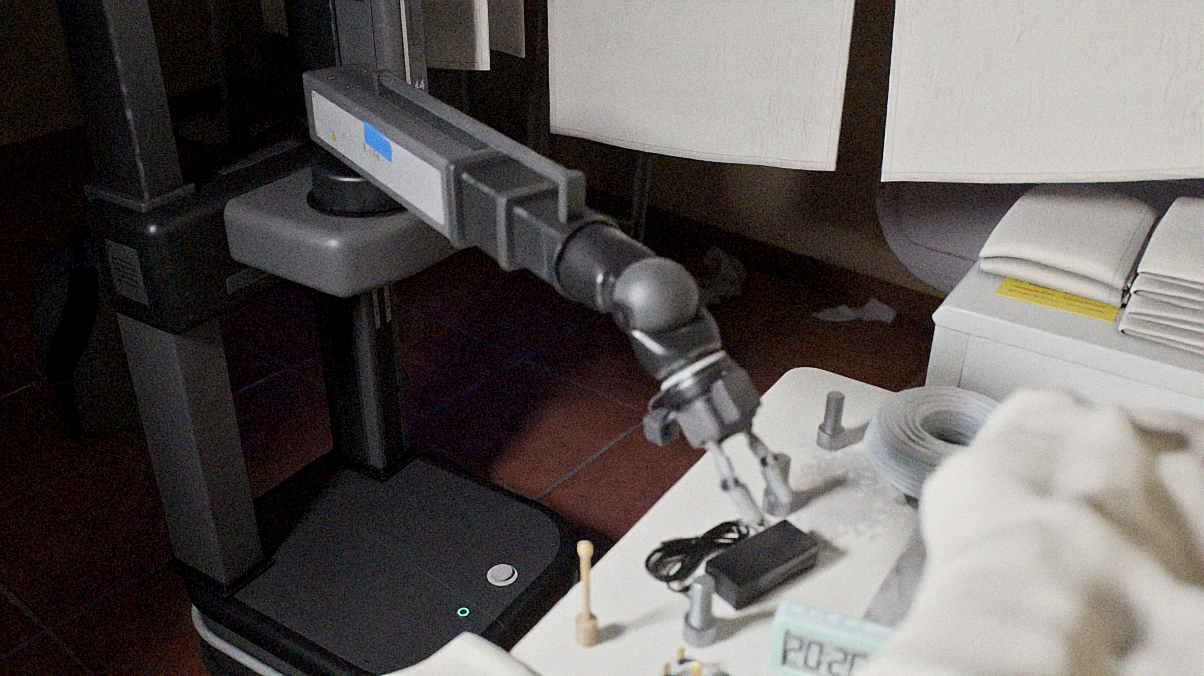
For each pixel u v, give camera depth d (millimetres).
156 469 1610
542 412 2591
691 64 1550
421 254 1406
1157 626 495
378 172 1252
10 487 2316
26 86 3935
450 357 2812
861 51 2819
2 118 3893
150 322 1407
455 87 3651
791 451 1199
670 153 1638
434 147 1134
